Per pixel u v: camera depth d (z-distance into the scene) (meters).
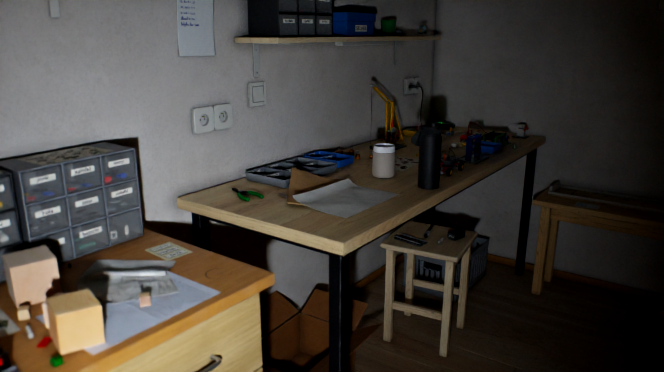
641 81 2.487
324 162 2.088
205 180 1.847
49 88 1.365
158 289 1.155
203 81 1.769
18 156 1.329
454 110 3.075
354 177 1.977
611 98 2.581
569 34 2.628
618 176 2.639
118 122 1.543
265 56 1.982
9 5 1.251
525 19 2.735
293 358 2.190
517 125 2.736
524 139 2.689
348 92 2.447
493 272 2.988
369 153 2.363
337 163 2.101
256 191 1.802
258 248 2.125
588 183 2.731
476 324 2.454
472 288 2.802
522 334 2.368
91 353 0.922
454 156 2.104
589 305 2.616
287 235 1.477
